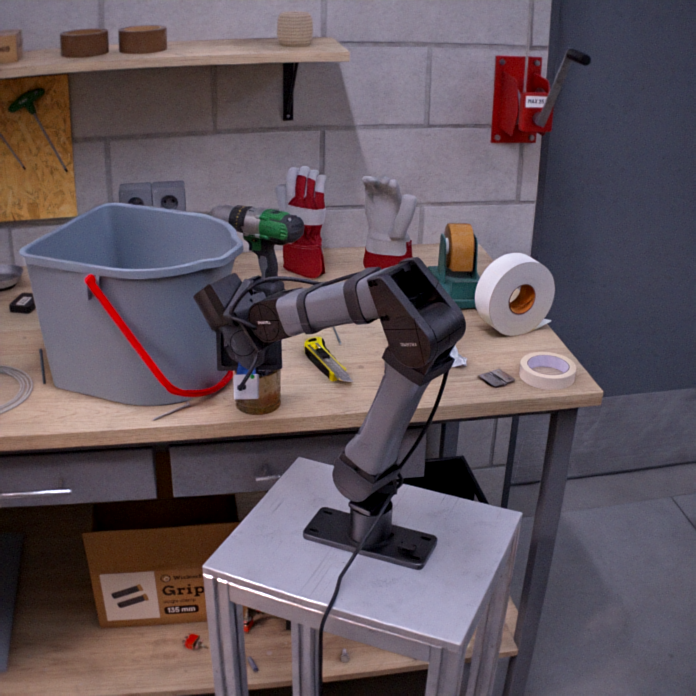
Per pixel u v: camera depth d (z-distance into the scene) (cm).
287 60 188.7
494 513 144.1
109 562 196.0
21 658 194.4
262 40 203.3
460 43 215.7
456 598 126.4
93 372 162.2
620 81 243.0
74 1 194.8
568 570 260.8
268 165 220.7
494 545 137.0
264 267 192.4
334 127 219.8
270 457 167.3
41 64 179.8
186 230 175.8
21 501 162.1
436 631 120.5
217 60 186.0
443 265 207.8
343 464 130.9
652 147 253.5
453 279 200.5
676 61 243.0
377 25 210.2
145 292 151.9
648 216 263.1
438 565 132.8
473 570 131.8
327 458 169.6
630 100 246.0
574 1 230.8
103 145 211.0
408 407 122.1
